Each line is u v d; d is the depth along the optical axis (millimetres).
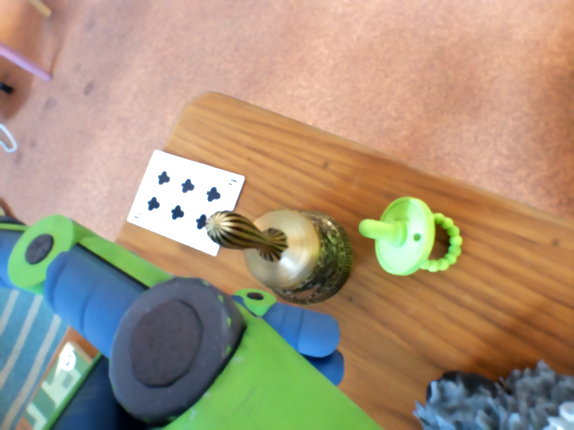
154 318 56
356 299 246
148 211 310
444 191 243
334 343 113
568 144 681
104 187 1004
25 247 78
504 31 757
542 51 727
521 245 223
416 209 215
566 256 215
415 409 223
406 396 226
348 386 237
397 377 229
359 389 235
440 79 778
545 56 723
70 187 1043
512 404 158
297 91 879
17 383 955
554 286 214
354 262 251
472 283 227
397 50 821
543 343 210
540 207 675
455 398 182
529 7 751
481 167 719
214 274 282
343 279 249
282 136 287
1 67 1249
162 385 50
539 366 203
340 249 242
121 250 75
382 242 240
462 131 744
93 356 301
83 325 66
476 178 718
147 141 990
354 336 242
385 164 258
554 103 702
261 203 282
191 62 997
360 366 237
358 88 832
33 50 1214
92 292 65
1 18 1304
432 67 789
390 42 830
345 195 263
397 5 842
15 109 1183
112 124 1041
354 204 259
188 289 57
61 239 75
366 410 231
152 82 1026
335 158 270
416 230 211
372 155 262
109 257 71
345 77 847
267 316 115
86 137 1062
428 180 247
